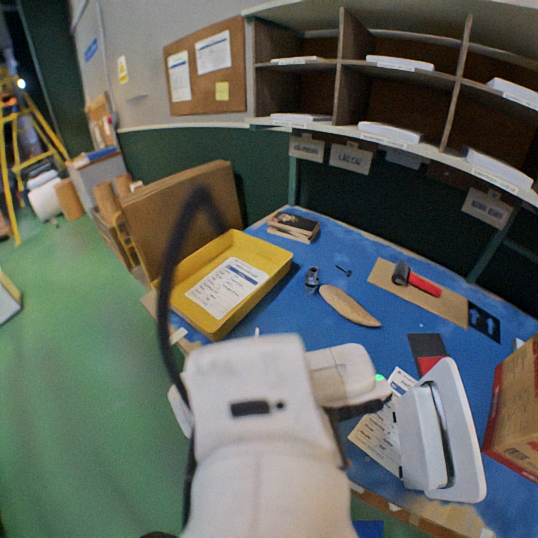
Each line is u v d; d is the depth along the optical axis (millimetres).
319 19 395
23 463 639
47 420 880
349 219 934
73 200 2678
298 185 1003
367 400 155
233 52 737
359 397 159
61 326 1416
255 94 539
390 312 584
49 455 732
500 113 333
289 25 461
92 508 599
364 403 150
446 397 274
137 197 806
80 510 571
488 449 265
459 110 409
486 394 375
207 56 814
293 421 98
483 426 322
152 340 1394
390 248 807
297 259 752
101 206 1692
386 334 533
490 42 227
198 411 103
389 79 449
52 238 2456
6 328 1321
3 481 513
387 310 590
